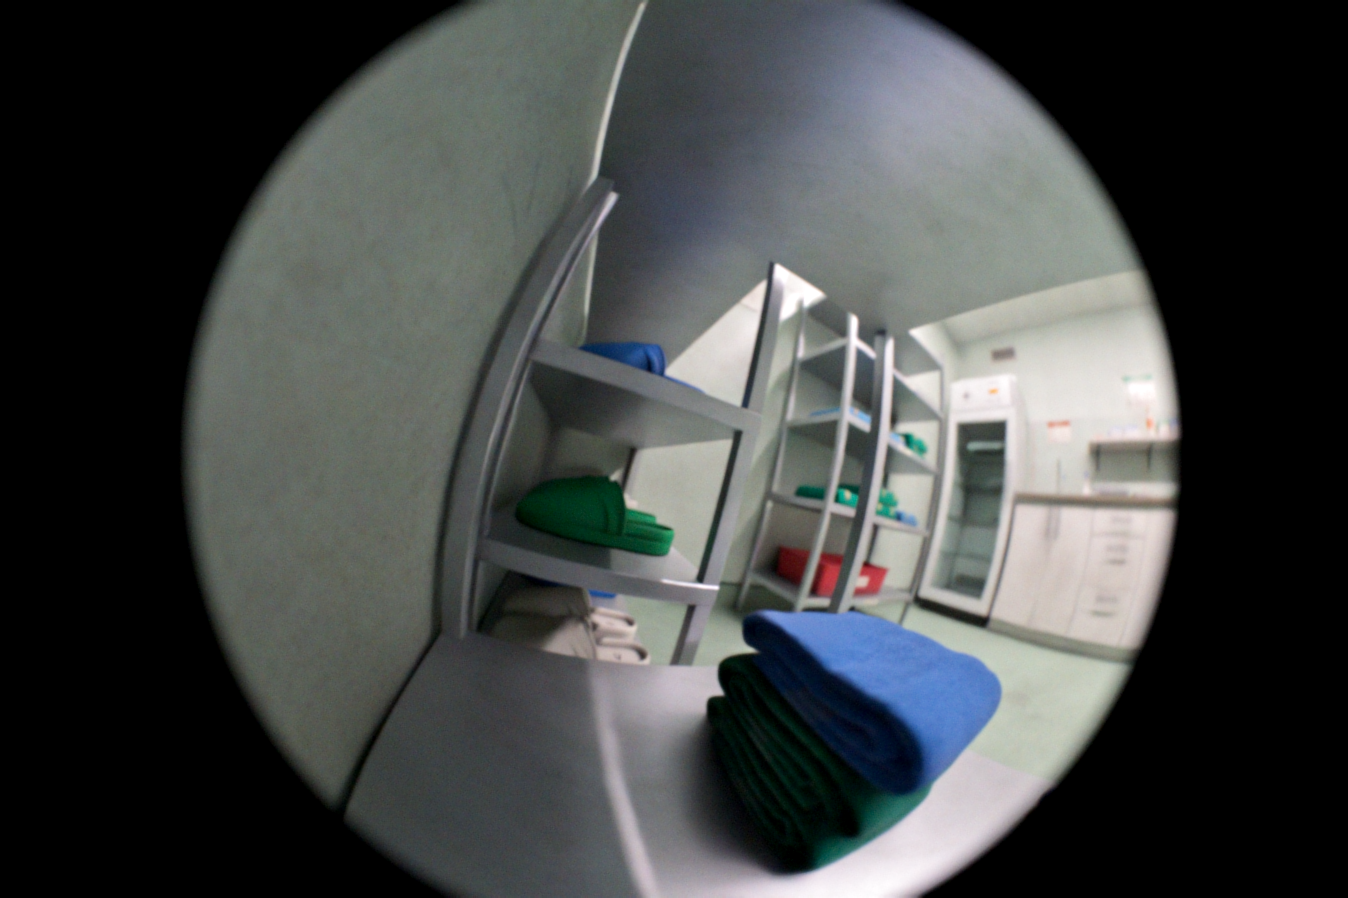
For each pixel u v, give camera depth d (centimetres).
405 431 15.1
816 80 10.5
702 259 50.9
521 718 17.1
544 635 40.1
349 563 9.7
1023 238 12.5
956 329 201.3
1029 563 91.4
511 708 17.7
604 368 34.6
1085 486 73.7
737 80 13.0
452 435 23.5
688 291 62.7
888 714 9.0
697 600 37.9
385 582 13.8
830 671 14.1
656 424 53.3
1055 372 109.6
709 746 19.6
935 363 133.0
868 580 111.2
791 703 15.3
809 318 145.9
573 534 42.1
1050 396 116.2
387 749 6.3
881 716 10.2
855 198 23.0
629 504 83.1
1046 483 115.0
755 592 132.5
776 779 12.3
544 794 10.1
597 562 36.1
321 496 7.4
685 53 10.4
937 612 148.4
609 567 35.6
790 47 7.5
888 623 21.8
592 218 30.2
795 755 12.4
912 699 9.4
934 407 126.0
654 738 19.7
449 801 5.6
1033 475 128.6
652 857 6.7
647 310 75.3
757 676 20.2
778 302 43.1
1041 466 122.0
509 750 13.0
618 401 42.8
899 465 135.5
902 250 26.9
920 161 13.9
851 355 103.1
